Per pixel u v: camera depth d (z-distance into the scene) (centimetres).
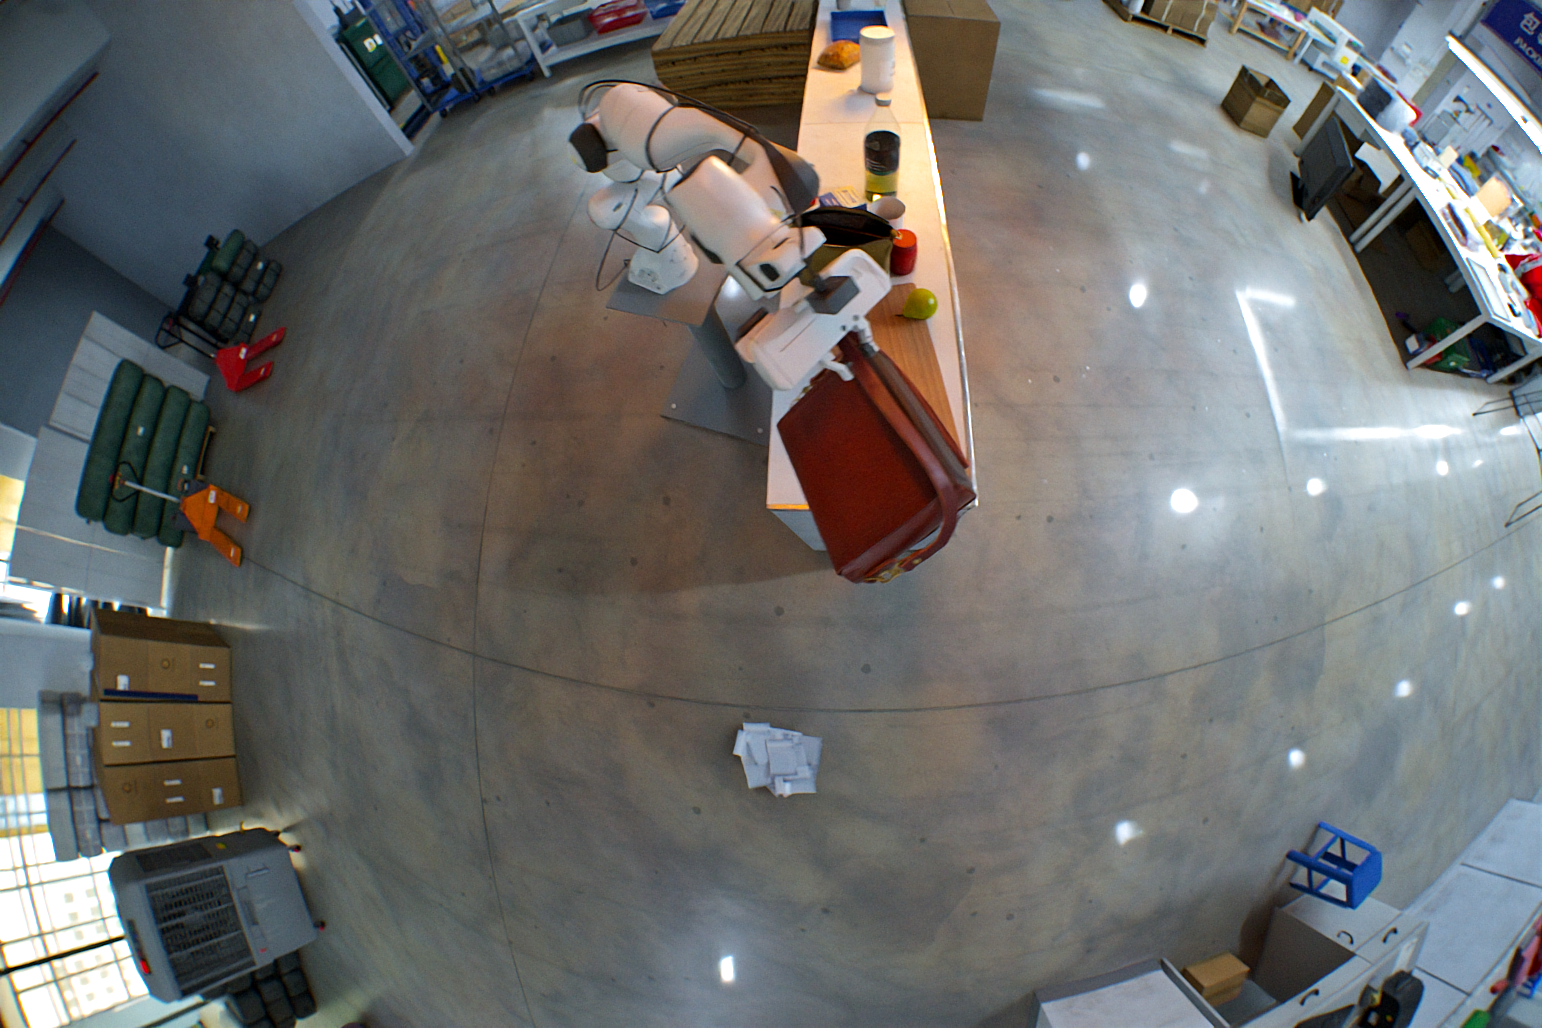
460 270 237.5
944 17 192.8
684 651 164.0
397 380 211.2
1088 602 166.3
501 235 244.9
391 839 114.7
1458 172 166.5
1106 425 190.7
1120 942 106.4
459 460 192.1
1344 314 213.7
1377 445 181.0
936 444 57.4
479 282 231.8
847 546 59.2
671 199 48.5
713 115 56.8
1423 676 127.1
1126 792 136.8
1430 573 149.0
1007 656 161.1
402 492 186.4
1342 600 153.8
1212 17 309.6
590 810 138.0
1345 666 141.2
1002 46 306.3
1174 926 105.1
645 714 154.8
